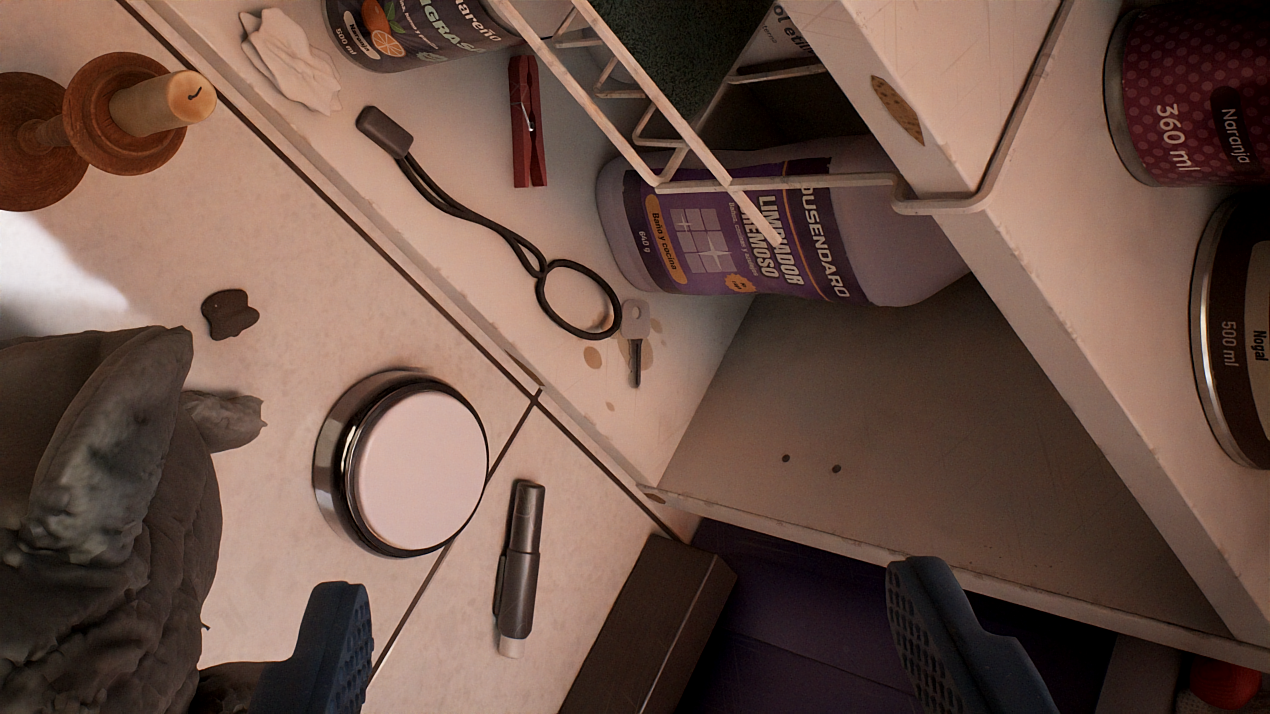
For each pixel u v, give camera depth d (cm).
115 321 49.1
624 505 65.9
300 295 54.4
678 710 60.9
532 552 59.5
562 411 63.6
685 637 60.9
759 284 56.8
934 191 30.9
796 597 60.4
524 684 60.9
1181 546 38.4
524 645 59.1
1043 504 49.6
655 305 66.0
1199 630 42.4
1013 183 31.2
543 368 60.7
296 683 20.2
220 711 31.5
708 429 65.7
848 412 60.0
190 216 51.4
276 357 53.5
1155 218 36.0
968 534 50.9
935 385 57.7
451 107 58.2
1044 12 32.8
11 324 46.6
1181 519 37.1
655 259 61.2
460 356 59.7
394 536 52.8
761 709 57.5
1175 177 34.3
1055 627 50.4
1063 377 34.5
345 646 21.4
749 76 41.7
